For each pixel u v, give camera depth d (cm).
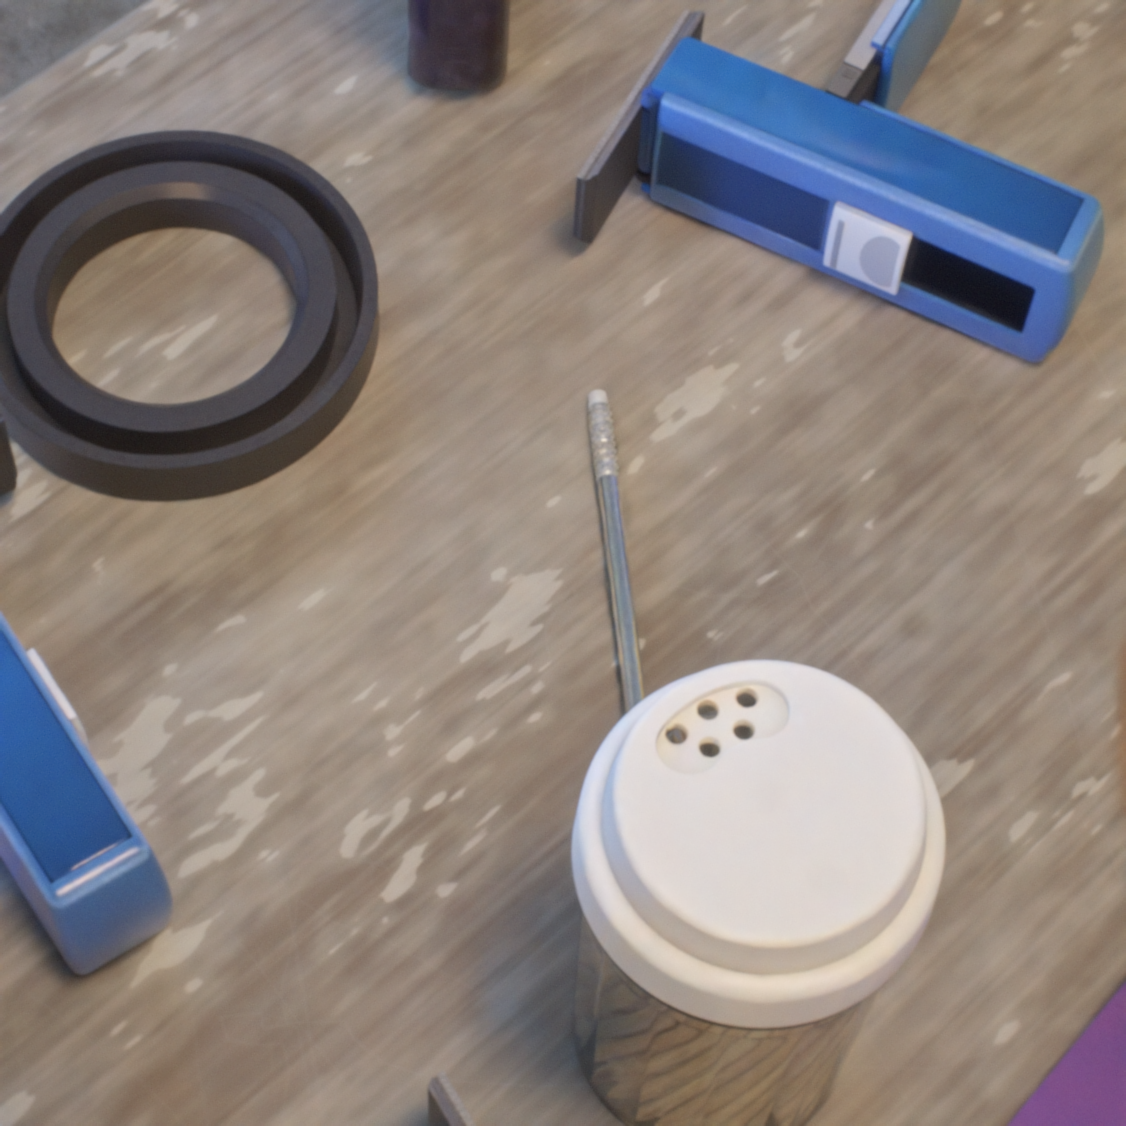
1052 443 42.0
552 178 44.3
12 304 41.4
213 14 45.8
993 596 40.6
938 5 43.9
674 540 40.9
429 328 42.7
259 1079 36.3
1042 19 46.5
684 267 43.4
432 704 39.3
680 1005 30.7
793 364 42.6
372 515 40.9
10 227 42.3
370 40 45.6
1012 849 38.5
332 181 44.1
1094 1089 36.5
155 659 39.5
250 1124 36.0
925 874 30.8
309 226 42.3
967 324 42.5
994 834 38.6
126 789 38.5
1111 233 44.2
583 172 41.6
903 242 41.4
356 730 39.1
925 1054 36.9
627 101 42.3
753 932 29.6
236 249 43.3
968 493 41.5
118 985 36.9
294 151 44.4
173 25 45.7
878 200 41.1
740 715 31.1
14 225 42.3
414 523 40.9
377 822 38.4
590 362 42.5
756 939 29.6
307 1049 36.6
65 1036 36.5
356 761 38.8
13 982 36.9
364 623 40.0
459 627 40.0
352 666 39.6
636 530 40.9
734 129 41.5
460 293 43.0
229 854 38.0
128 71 45.1
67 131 44.4
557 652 39.8
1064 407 42.4
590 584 40.4
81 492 40.9
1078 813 38.8
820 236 42.5
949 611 40.4
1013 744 39.3
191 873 37.8
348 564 40.5
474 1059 36.6
